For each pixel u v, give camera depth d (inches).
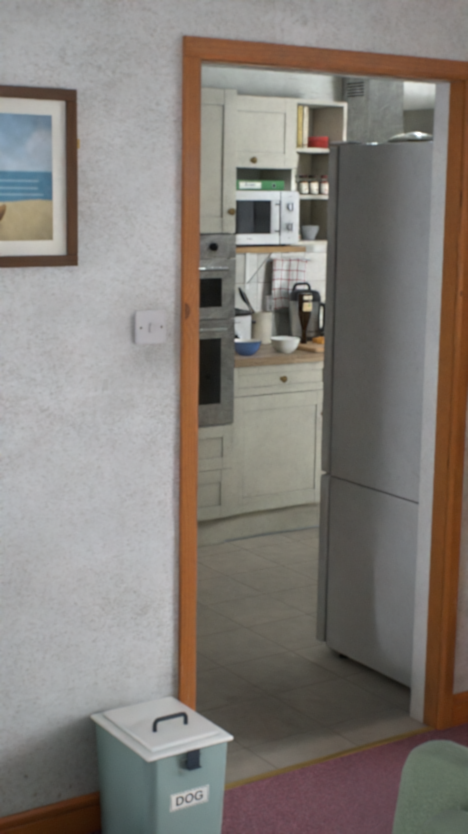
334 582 182.00
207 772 124.56
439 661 158.48
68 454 125.57
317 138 255.61
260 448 242.64
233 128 227.22
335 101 267.94
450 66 143.99
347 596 179.70
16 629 125.36
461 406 153.00
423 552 159.04
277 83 259.31
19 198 118.22
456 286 150.40
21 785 128.36
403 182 162.53
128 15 121.89
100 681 131.63
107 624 131.04
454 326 151.24
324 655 185.15
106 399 126.97
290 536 248.90
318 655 185.11
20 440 122.49
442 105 149.53
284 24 131.72
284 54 131.53
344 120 255.92
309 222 267.70
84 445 126.40
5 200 117.50
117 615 131.54
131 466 129.74
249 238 241.77
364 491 174.50
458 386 152.23
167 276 128.65
